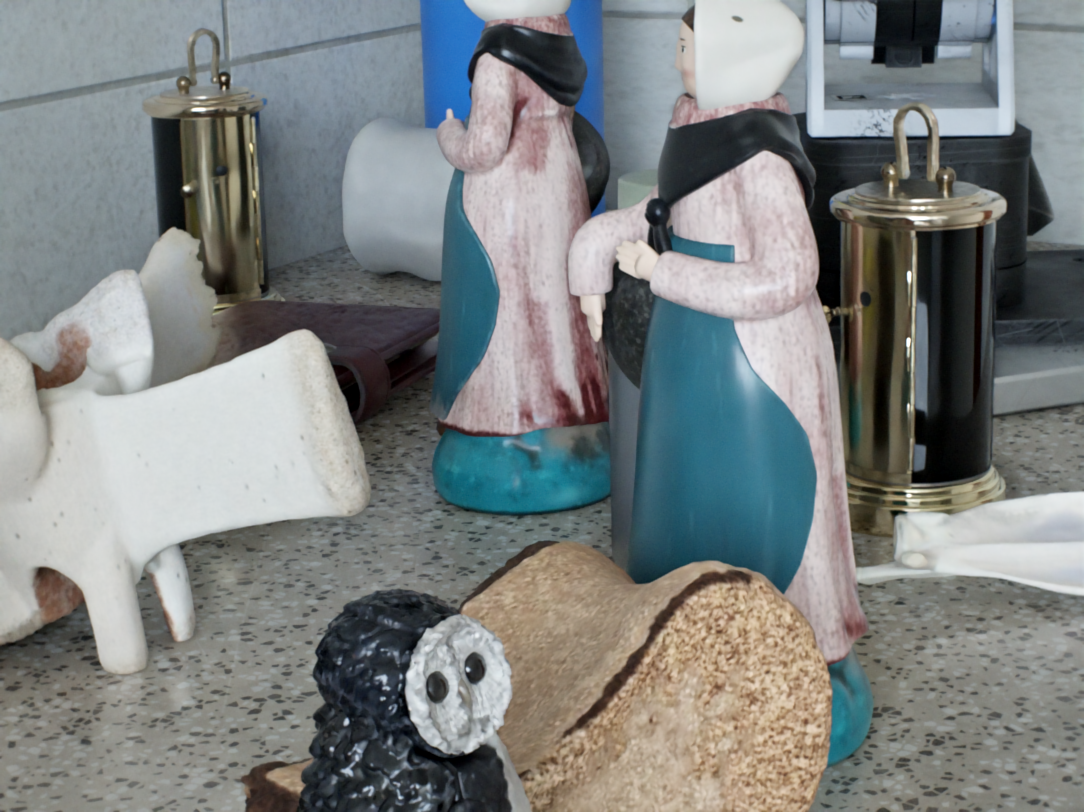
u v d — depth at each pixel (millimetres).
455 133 722
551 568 483
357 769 354
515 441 732
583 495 736
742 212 515
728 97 516
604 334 564
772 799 461
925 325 691
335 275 1102
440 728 351
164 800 533
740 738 456
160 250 712
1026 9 1142
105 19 1003
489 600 481
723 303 512
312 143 1146
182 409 594
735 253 518
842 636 535
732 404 517
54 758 558
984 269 695
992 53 901
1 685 604
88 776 547
